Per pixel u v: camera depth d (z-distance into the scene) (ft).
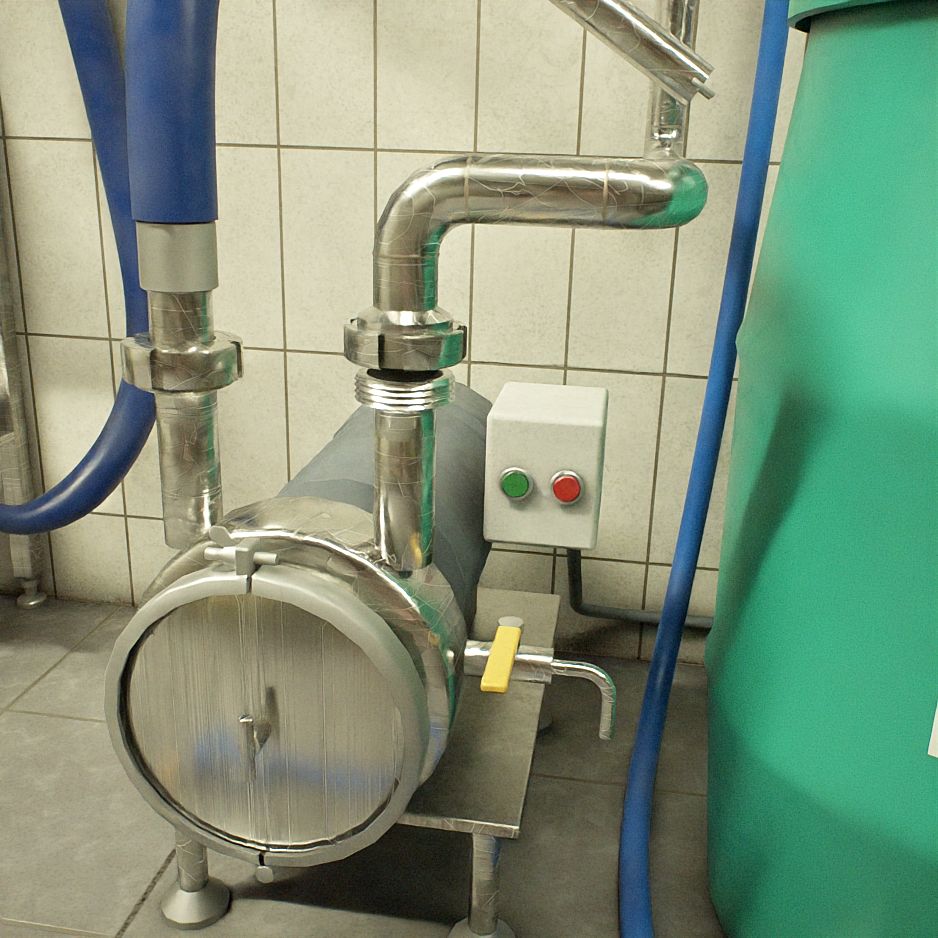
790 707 2.354
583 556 4.291
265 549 2.148
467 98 3.797
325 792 2.140
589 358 4.027
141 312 4.025
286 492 2.672
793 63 3.582
